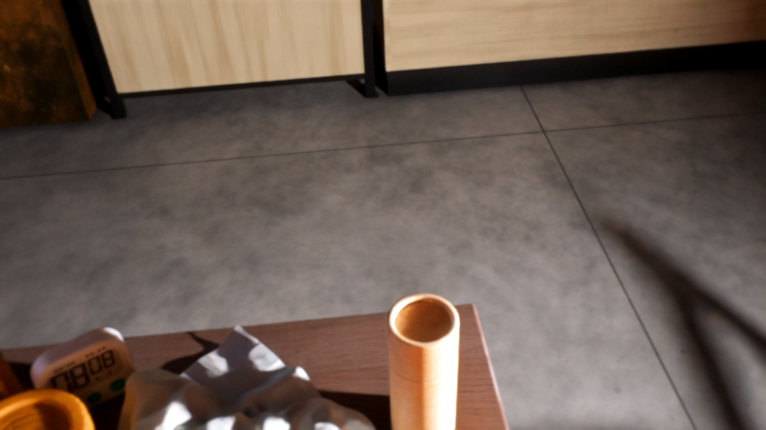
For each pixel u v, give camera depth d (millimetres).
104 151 2257
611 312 1638
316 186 2065
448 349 492
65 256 1870
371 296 1710
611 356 1539
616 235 1844
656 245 1808
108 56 2268
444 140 2226
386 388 610
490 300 1683
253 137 2285
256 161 2178
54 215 2010
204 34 2251
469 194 2005
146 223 1964
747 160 2075
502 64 2416
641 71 2484
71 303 1734
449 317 507
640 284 1704
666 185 1999
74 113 2381
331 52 2331
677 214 1899
